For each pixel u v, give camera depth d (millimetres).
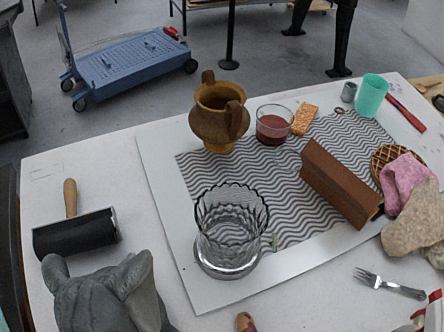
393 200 572
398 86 918
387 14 3885
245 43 2800
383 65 2760
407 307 458
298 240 544
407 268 513
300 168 649
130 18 3140
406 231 510
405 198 553
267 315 465
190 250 526
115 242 504
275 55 2684
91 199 593
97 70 2140
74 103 2023
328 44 2918
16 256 516
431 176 587
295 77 2471
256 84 2374
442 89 1047
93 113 2094
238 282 492
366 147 704
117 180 627
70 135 1948
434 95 1004
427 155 716
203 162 653
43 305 439
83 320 249
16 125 1876
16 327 394
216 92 642
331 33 3106
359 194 492
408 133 767
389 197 576
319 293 489
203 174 633
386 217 580
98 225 493
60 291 275
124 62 2209
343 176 511
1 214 547
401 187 561
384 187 591
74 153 669
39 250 455
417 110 841
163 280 497
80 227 489
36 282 466
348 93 793
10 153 1821
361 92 745
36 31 3071
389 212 571
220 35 2887
